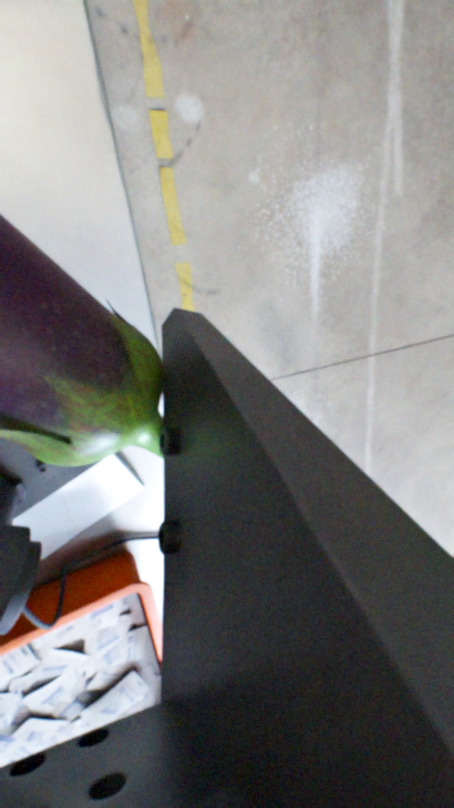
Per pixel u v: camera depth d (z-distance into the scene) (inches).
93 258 12.05
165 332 3.49
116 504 14.99
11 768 2.25
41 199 11.09
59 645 15.97
